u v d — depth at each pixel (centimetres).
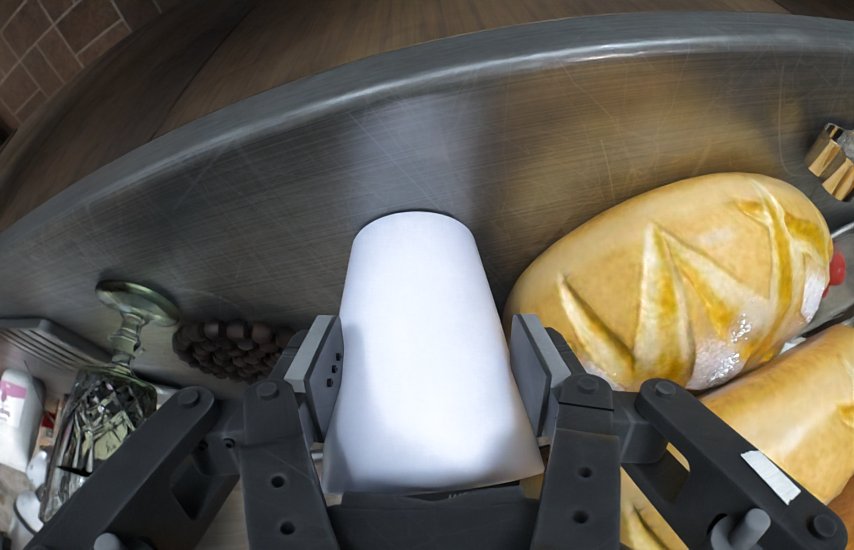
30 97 67.5
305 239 15.8
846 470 7.4
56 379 35.8
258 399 6.8
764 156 15.4
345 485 8.6
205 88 19.2
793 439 8.3
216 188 12.4
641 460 7.5
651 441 7.3
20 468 25.1
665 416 6.8
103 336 22.3
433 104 11.3
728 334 13.4
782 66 11.0
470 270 14.2
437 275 13.0
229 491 6.2
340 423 10.0
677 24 11.0
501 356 12.3
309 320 22.5
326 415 8.9
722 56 10.7
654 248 13.8
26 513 25.4
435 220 15.0
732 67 11.0
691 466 5.8
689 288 12.9
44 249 12.6
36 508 27.7
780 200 13.4
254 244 15.5
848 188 12.5
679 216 13.8
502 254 19.0
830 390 8.8
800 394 9.1
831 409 8.3
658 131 13.4
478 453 9.1
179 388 35.2
